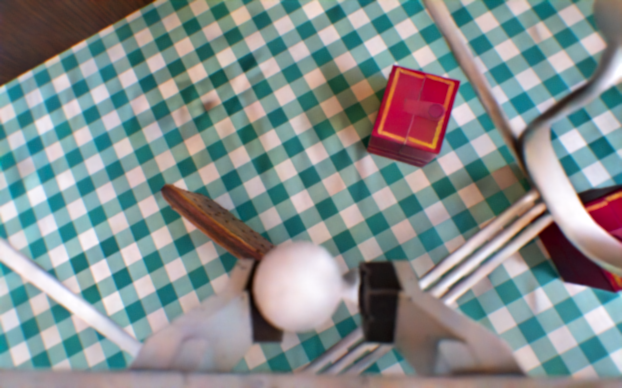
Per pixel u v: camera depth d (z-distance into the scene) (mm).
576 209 144
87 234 326
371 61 324
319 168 313
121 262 319
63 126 347
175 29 351
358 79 322
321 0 339
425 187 300
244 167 321
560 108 99
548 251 279
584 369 266
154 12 357
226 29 345
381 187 304
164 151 332
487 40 315
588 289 275
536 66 307
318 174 312
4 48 326
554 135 296
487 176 296
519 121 301
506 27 315
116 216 326
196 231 316
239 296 79
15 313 322
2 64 340
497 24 317
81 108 348
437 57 318
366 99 319
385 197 303
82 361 308
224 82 336
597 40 305
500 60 311
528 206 289
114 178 333
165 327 69
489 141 301
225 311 75
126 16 359
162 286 311
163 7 357
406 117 257
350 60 326
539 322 275
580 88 97
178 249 315
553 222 256
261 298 64
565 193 141
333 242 301
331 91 323
